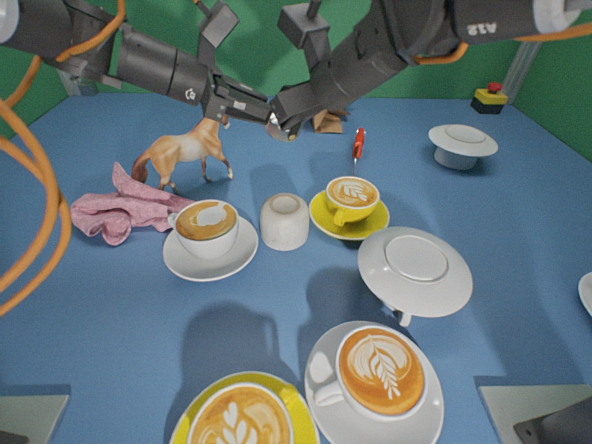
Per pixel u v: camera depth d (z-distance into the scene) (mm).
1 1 231
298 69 980
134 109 918
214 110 343
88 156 719
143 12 866
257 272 484
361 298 455
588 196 662
